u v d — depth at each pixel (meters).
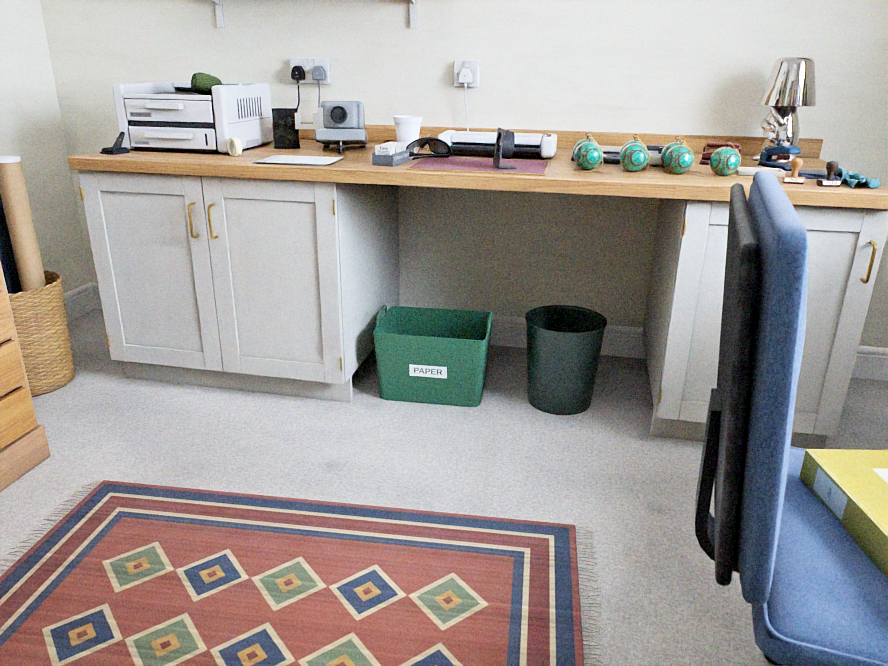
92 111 2.725
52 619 1.353
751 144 2.262
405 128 2.131
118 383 2.348
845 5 2.091
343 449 1.968
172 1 2.506
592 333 2.068
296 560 1.522
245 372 2.208
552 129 2.393
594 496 1.770
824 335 1.802
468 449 1.977
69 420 2.104
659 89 2.279
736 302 0.680
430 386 2.208
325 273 2.026
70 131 2.775
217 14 2.477
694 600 1.430
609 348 2.617
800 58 1.997
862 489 0.911
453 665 1.262
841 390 1.836
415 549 1.562
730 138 2.269
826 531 0.898
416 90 2.440
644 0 2.196
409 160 2.051
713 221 1.751
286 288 2.078
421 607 1.396
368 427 2.088
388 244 2.505
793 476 1.032
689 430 2.030
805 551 0.864
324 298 2.056
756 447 0.712
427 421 2.128
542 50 2.310
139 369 2.365
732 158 1.793
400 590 1.440
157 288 2.172
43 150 2.688
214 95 2.051
